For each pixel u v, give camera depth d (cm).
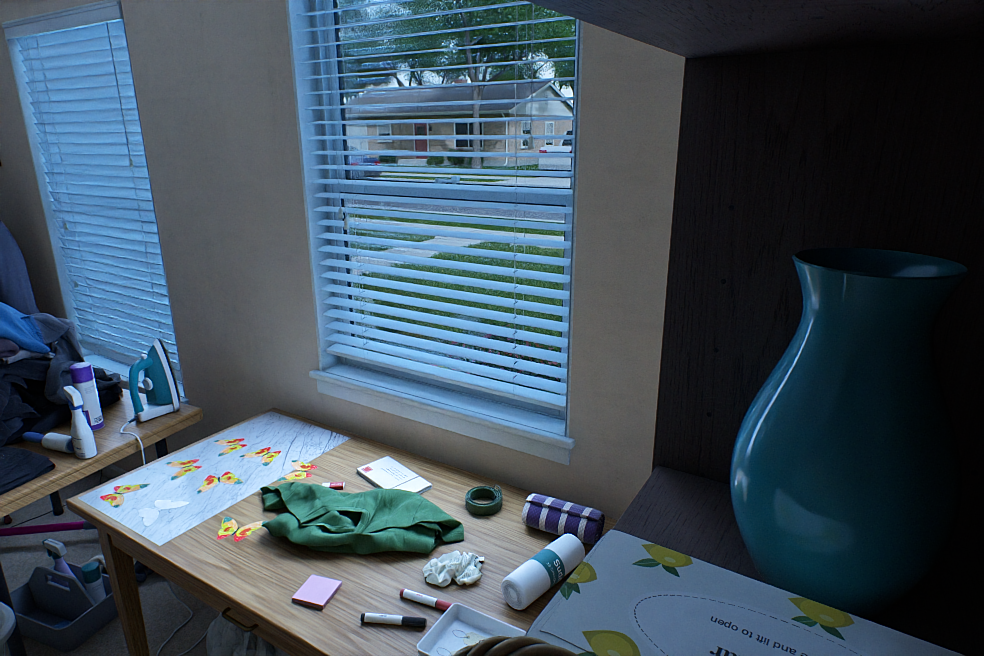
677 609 33.5
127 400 239.0
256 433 207.4
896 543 37.0
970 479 48.1
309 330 210.9
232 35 194.6
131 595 180.4
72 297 306.5
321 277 205.9
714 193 52.8
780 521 39.9
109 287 284.7
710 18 33.3
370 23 173.3
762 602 34.0
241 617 143.0
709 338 56.2
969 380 46.5
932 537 37.3
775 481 40.0
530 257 161.9
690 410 58.9
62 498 306.4
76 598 222.6
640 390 150.9
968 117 42.7
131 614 181.5
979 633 41.0
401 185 176.6
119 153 253.0
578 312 154.5
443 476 180.9
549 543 151.0
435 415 187.8
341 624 126.4
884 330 36.6
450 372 188.3
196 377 256.7
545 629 32.2
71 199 282.9
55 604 229.0
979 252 44.3
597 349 154.3
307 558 146.2
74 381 208.2
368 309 196.1
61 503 293.4
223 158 212.1
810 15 32.6
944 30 37.8
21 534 268.8
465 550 148.7
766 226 51.3
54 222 294.9
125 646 217.4
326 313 207.5
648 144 135.0
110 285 282.8
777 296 52.2
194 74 209.0
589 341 154.9
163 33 212.2
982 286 44.7
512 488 174.5
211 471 184.1
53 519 289.7
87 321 303.8
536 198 162.2
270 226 208.0
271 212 206.0
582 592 34.8
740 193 51.7
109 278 282.6
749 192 51.3
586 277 150.9
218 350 243.1
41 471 185.7
